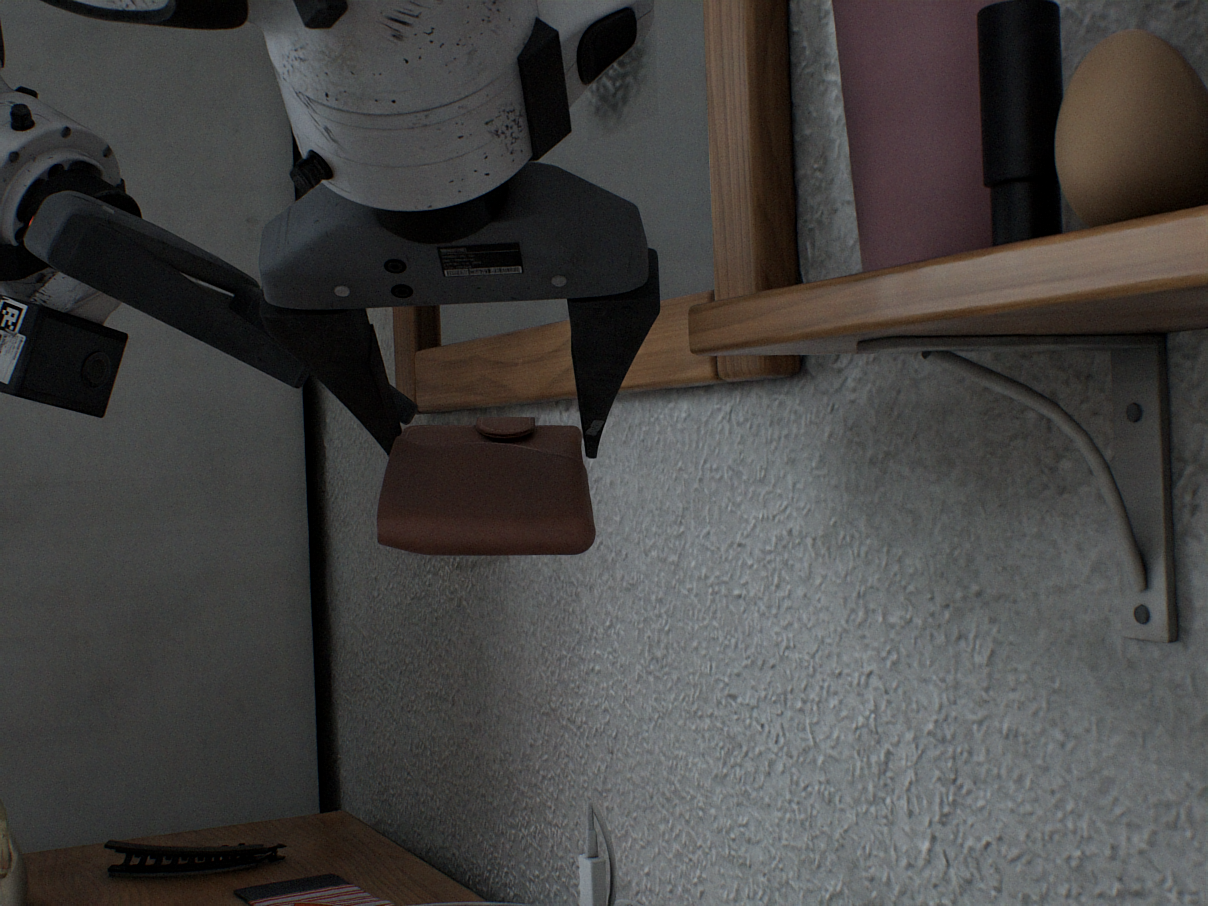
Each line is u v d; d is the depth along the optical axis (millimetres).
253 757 1417
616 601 937
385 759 1334
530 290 622
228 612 1410
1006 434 625
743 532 805
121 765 1369
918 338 504
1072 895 602
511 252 603
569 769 1005
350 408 702
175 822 1388
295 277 615
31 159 813
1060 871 607
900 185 519
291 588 1434
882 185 524
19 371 787
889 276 463
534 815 1057
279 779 1427
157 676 1383
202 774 1398
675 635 874
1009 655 629
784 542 772
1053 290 402
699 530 845
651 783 906
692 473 850
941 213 513
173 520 1391
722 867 837
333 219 598
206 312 715
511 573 1077
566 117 551
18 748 1334
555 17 545
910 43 512
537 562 1037
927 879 681
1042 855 616
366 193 540
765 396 782
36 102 840
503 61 510
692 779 863
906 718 690
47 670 1345
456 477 664
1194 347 539
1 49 848
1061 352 596
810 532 751
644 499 900
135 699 1375
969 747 653
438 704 1214
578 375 683
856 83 530
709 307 556
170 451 1391
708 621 841
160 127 1391
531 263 609
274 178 1433
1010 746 630
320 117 517
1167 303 409
